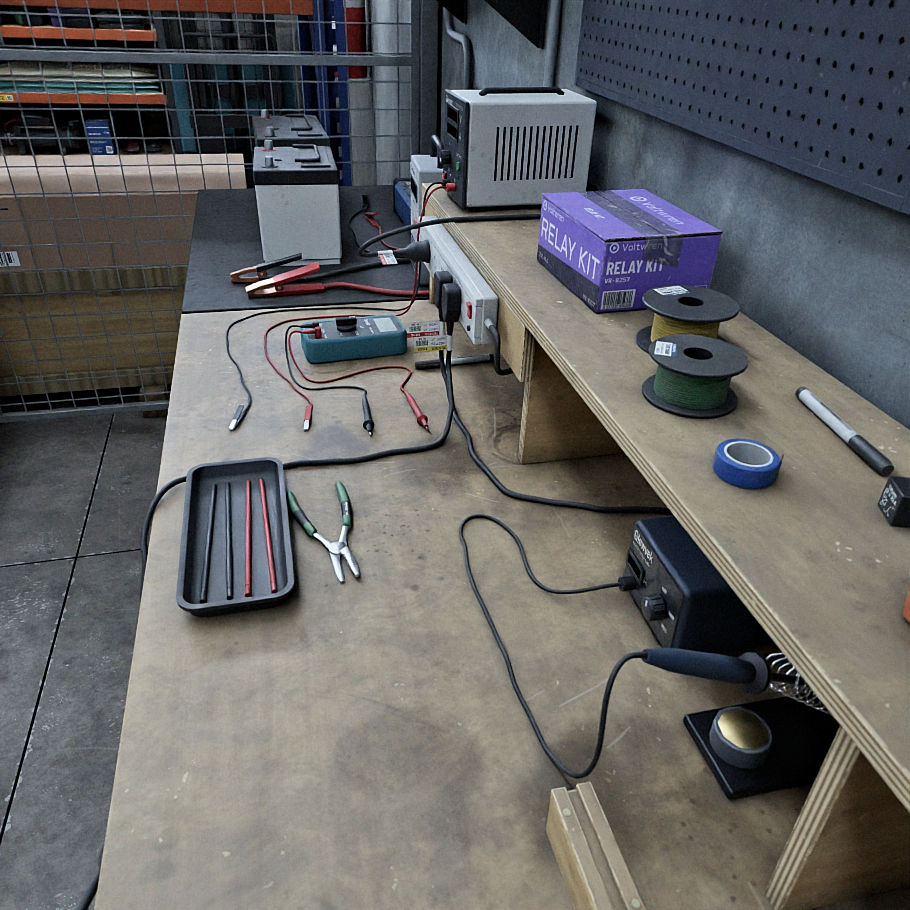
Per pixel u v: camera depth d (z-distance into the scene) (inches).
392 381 49.00
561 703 28.09
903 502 22.21
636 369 31.03
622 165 48.01
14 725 68.27
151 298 107.23
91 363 110.19
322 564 34.08
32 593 82.00
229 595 31.73
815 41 29.81
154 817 24.04
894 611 19.72
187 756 25.84
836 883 21.74
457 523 36.84
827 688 17.83
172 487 38.64
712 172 38.68
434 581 33.36
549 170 49.21
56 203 98.05
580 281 36.91
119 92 220.34
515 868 23.00
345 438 43.04
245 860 22.98
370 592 32.67
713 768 25.70
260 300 59.72
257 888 22.32
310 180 62.94
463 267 43.40
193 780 25.11
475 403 46.89
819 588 20.35
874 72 27.20
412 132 94.16
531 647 30.32
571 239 37.32
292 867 22.84
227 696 27.93
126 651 75.60
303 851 23.24
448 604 32.20
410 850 23.35
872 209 28.95
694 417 27.74
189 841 23.42
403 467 40.76
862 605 19.86
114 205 99.75
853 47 28.02
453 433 43.84
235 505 37.27
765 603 19.84
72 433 108.91
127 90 220.75
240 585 32.58
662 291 32.97
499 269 40.61
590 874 20.86
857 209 29.66
